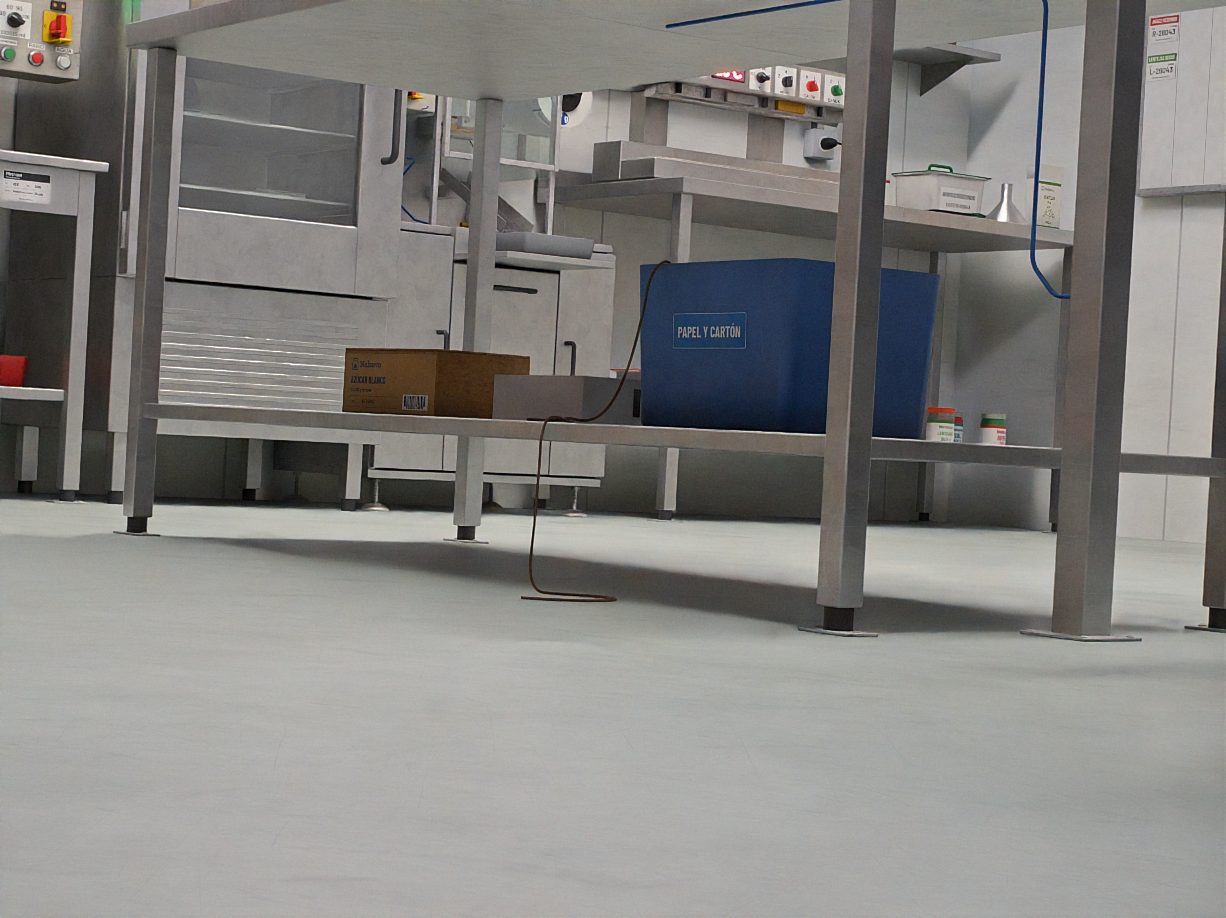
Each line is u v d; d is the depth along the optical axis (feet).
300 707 5.663
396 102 18.490
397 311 19.246
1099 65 9.305
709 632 8.619
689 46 12.301
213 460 20.228
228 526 15.057
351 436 18.732
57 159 17.115
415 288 19.339
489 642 7.709
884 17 8.830
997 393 24.912
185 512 16.902
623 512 22.587
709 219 22.699
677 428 9.637
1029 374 24.573
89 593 8.863
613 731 5.528
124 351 17.555
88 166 17.259
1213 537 10.188
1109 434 9.311
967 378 25.257
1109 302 9.281
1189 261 23.015
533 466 20.103
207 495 20.207
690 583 11.604
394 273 18.745
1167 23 23.266
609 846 3.959
